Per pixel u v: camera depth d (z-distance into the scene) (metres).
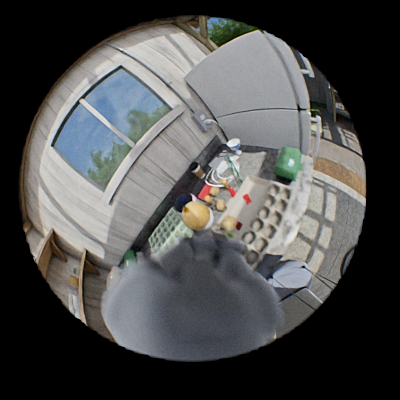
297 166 0.211
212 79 0.289
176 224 0.512
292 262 0.384
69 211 0.261
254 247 0.235
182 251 0.082
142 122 13.137
